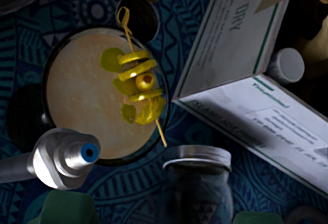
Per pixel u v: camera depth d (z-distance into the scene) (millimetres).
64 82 488
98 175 650
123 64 518
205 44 714
